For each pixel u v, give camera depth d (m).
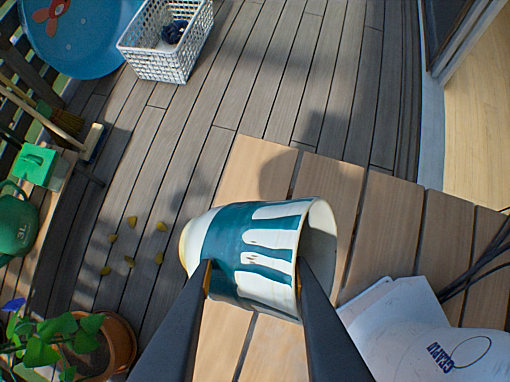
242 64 1.471
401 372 0.178
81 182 1.303
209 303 0.372
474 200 1.225
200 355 0.351
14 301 0.629
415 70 1.453
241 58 1.484
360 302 0.334
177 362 0.115
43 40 1.122
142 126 1.380
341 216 0.402
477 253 0.377
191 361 0.122
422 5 1.592
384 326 0.268
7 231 0.789
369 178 0.417
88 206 1.266
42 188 1.001
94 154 1.345
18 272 0.902
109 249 1.206
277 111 1.381
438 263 0.376
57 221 1.248
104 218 1.248
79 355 0.884
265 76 1.444
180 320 0.137
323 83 1.425
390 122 1.354
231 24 1.568
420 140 1.363
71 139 1.189
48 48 1.165
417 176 1.307
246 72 1.455
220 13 1.599
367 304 0.306
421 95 1.444
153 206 1.260
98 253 1.201
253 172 0.424
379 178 0.417
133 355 1.065
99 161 1.332
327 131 1.345
